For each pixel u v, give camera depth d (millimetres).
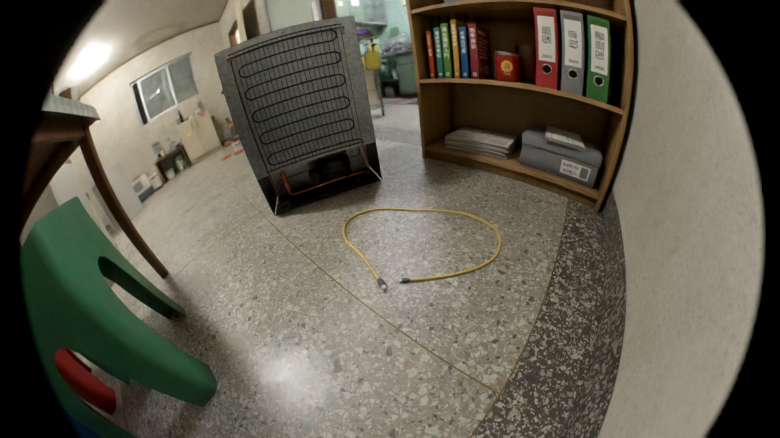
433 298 421
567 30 287
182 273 572
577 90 392
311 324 405
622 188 377
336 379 317
